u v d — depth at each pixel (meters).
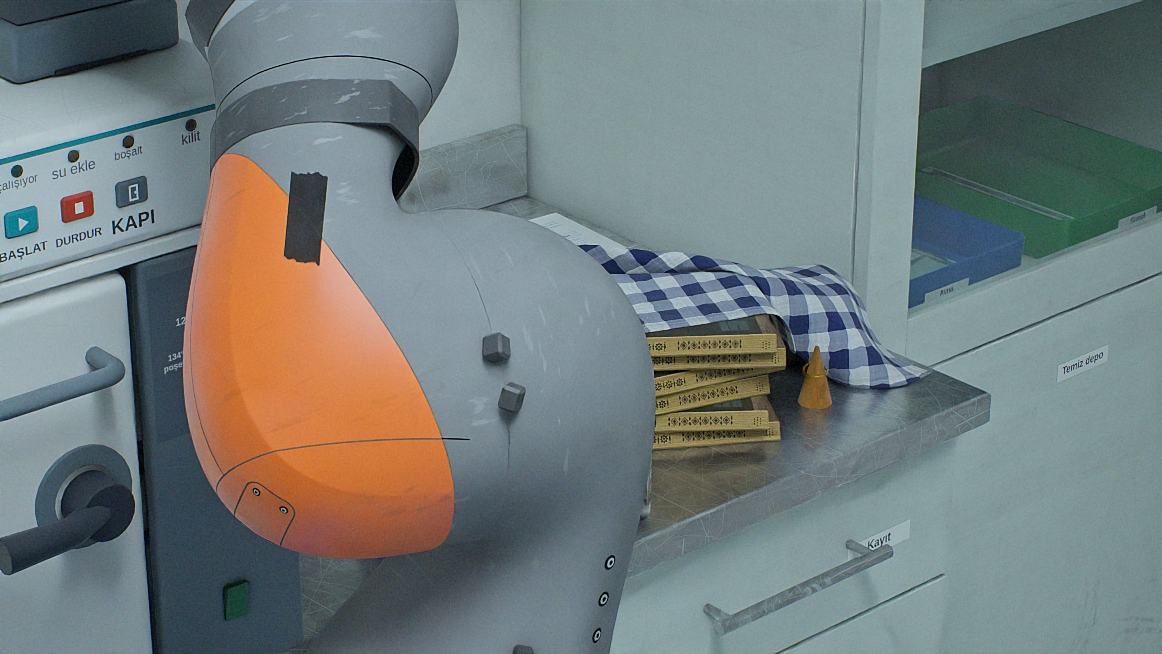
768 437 2.128
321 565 1.945
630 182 2.509
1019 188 2.777
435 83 1.414
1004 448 2.516
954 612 2.545
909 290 2.435
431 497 1.315
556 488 1.352
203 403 1.323
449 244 1.337
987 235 2.569
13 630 1.639
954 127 2.882
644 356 1.381
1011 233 2.545
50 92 1.614
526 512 1.356
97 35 1.648
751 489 2.055
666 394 2.098
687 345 2.082
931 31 2.351
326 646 1.443
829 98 2.277
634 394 1.370
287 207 1.330
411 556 1.450
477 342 1.309
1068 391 2.557
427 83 1.402
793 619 2.183
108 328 1.617
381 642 1.417
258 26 1.382
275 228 1.326
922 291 2.449
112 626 1.690
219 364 1.314
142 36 1.670
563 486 1.354
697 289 2.149
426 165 2.524
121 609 1.691
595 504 1.374
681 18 2.393
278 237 1.323
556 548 1.380
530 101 2.591
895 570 2.255
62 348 1.599
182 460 1.686
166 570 1.705
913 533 2.256
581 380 1.336
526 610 1.389
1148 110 2.789
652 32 2.428
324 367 1.296
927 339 2.385
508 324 1.317
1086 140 2.811
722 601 2.115
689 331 2.088
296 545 1.337
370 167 1.349
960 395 2.209
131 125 1.582
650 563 1.996
